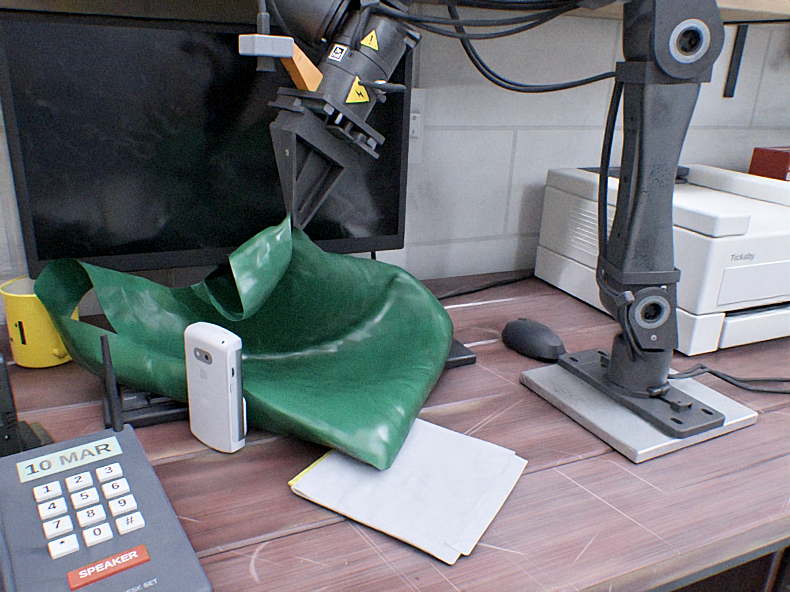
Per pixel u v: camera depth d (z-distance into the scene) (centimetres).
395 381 67.4
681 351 87.6
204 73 77.4
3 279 88.2
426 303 79.5
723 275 83.8
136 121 76.1
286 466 60.3
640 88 60.9
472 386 76.8
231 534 51.5
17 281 77.8
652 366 69.7
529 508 56.1
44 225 75.8
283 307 68.5
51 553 43.4
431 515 53.2
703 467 63.1
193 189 81.4
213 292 68.9
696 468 62.9
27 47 69.4
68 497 48.4
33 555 43.5
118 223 79.0
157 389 65.2
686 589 75.2
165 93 76.4
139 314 71.2
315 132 56.7
